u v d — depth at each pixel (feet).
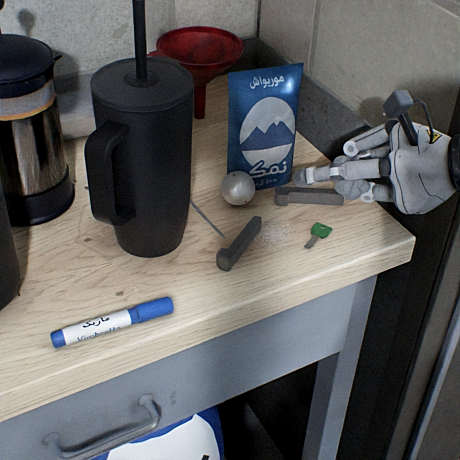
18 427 2.395
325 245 2.787
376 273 2.850
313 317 2.887
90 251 2.717
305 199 2.966
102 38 3.360
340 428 3.717
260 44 3.780
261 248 2.762
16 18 3.105
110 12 3.303
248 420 5.456
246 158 2.928
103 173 2.241
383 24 2.879
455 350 3.494
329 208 2.965
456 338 3.335
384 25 2.875
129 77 2.355
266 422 5.332
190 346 2.532
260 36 3.779
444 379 3.635
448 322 3.277
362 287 3.017
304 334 2.929
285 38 3.556
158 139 2.321
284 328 2.830
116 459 3.753
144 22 2.217
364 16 2.968
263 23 3.699
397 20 2.799
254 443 5.305
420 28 2.701
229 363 2.786
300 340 2.941
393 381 3.561
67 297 2.530
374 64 3.003
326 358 3.374
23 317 2.451
